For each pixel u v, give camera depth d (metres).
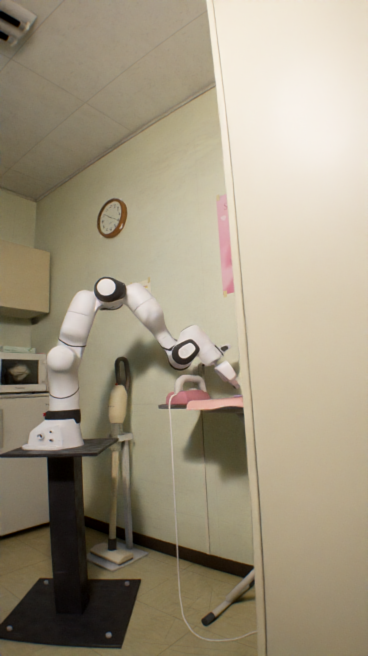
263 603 0.507
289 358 0.529
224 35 0.681
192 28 1.504
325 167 0.525
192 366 1.703
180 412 1.747
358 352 0.470
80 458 1.349
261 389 0.552
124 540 1.878
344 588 0.439
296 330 0.527
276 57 0.598
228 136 0.650
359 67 0.503
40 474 2.077
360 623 0.417
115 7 1.370
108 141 2.283
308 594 0.466
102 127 2.145
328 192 0.519
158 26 1.484
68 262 2.515
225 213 1.707
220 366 1.356
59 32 1.464
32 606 1.209
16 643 0.986
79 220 2.490
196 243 1.802
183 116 1.965
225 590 1.339
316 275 0.518
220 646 1.000
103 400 2.115
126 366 1.933
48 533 1.977
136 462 1.894
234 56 0.658
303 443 0.502
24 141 2.202
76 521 1.238
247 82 0.632
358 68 0.503
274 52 0.602
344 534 0.451
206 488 1.601
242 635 1.049
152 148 2.096
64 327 1.374
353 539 0.443
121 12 1.397
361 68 0.500
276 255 0.561
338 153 0.514
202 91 1.878
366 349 0.465
